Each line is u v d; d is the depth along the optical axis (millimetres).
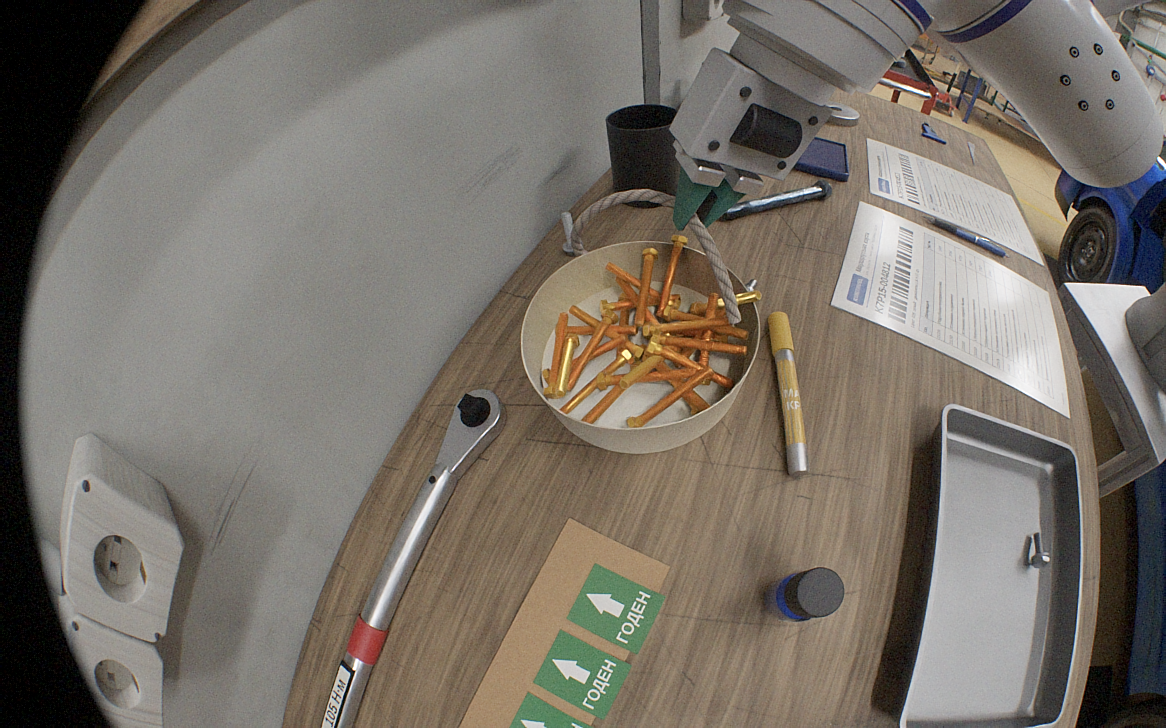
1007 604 221
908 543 255
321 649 192
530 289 373
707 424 283
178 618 80
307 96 121
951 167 559
